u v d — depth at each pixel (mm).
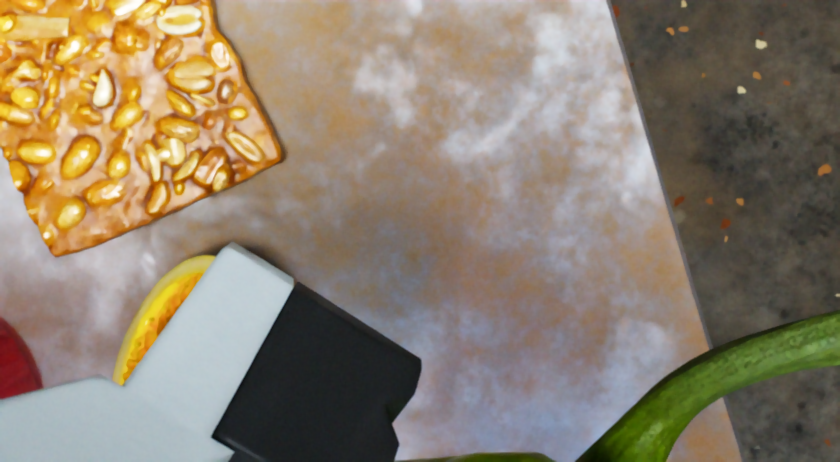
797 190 1087
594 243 364
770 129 1081
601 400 368
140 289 363
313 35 357
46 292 363
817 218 1089
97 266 362
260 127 351
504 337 366
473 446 369
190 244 362
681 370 74
